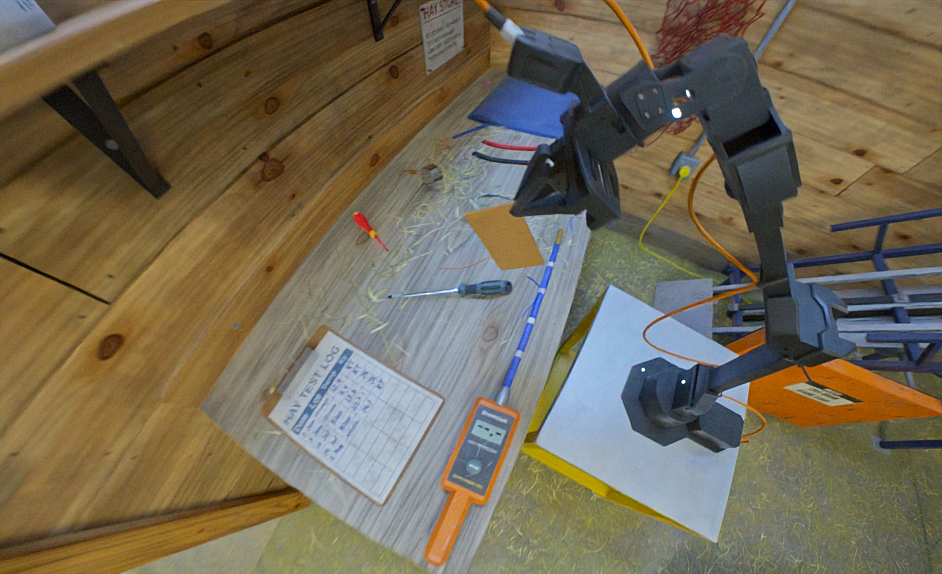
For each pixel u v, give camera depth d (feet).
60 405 0.966
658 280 5.332
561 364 3.892
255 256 1.850
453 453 1.479
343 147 2.241
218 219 1.496
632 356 2.210
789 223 3.825
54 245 0.833
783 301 0.762
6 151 0.636
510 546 3.370
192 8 0.544
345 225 2.408
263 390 1.735
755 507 3.343
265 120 1.520
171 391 1.442
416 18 2.272
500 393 1.641
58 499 1.001
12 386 0.796
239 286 1.753
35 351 0.849
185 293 1.442
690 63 0.502
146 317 1.264
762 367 1.083
